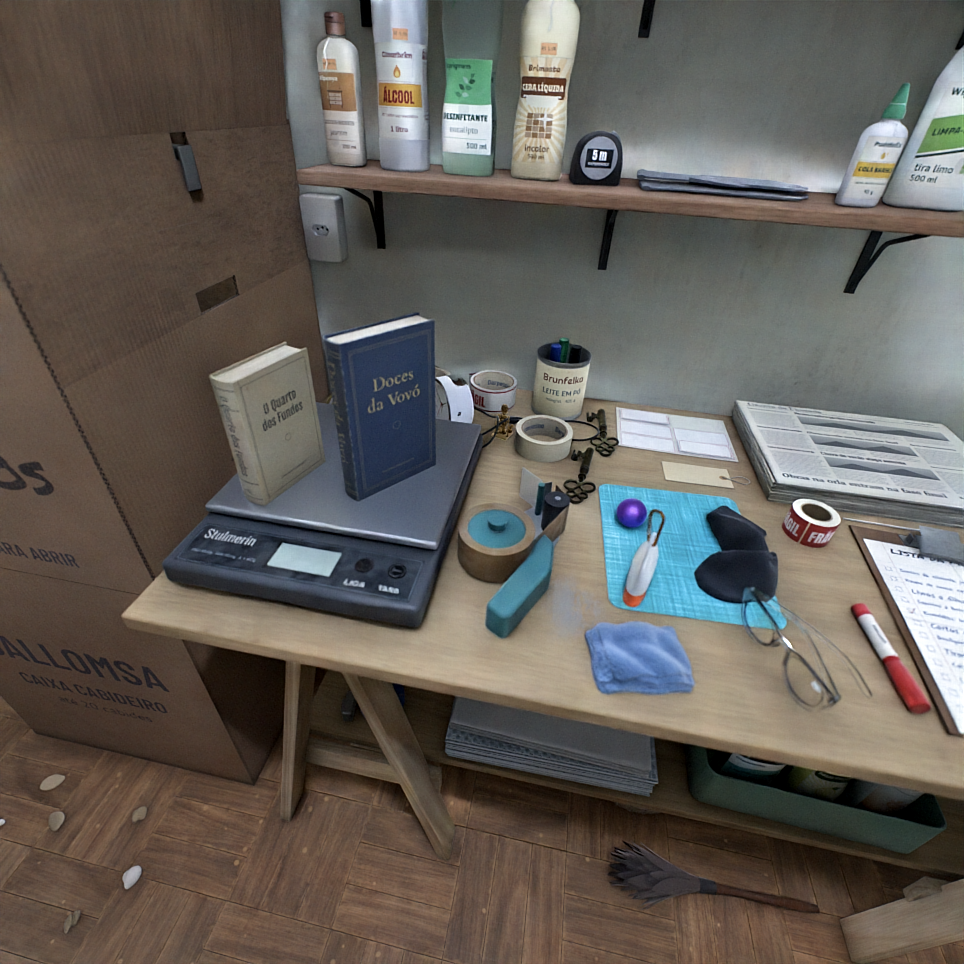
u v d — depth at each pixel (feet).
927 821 2.711
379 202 3.140
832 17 2.342
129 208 1.982
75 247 1.792
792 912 3.245
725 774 2.891
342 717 3.251
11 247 1.590
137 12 1.846
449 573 2.180
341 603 1.899
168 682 2.980
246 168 2.621
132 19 1.834
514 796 3.712
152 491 2.313
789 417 3.157
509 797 3.706
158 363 2.238
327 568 1.984
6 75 1.492
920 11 2.280
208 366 2.558
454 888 3.266
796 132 2.601
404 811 3.604
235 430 1.970
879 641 1.934
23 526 2.332
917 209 2.332
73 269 1.797
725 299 3.118
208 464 2.669
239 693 3.306
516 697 1.748
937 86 2.152
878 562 2.329
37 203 1.646
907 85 2.062
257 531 2.135
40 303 1.702
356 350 1.869
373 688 2.389
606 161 2.436
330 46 2.392
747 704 1.759
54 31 1.590
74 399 1.873
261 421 2.023
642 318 3.276
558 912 3.192
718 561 2.208
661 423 3.288
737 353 3.291
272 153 2.815
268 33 2.566
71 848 3.347
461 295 3.411
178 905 3.140
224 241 2.539
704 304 3.158
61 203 1.722
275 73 2.697
